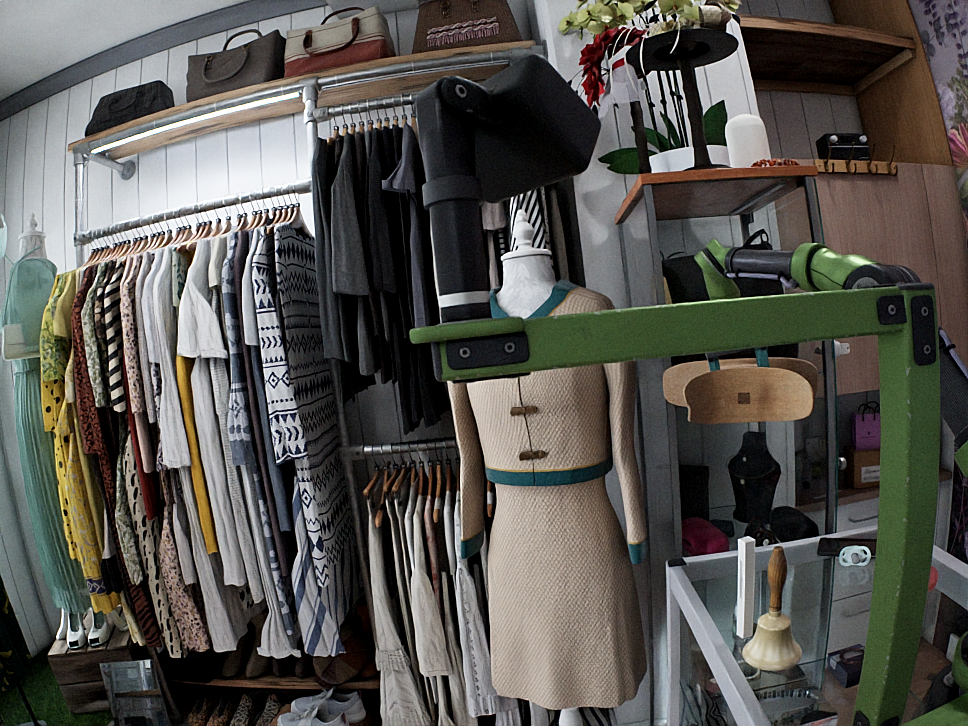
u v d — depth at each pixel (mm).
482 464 1253
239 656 1858
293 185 1578
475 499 1203
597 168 1420
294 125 1891
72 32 1576
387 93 1782
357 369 1568
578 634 1089
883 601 324
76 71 1831
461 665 1472
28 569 2049
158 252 1425
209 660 1782
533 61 289
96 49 1763
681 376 970
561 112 299
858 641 1676
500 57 1549
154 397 1409
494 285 1375
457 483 1617
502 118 306
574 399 1034
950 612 1574
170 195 1912
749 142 1070
